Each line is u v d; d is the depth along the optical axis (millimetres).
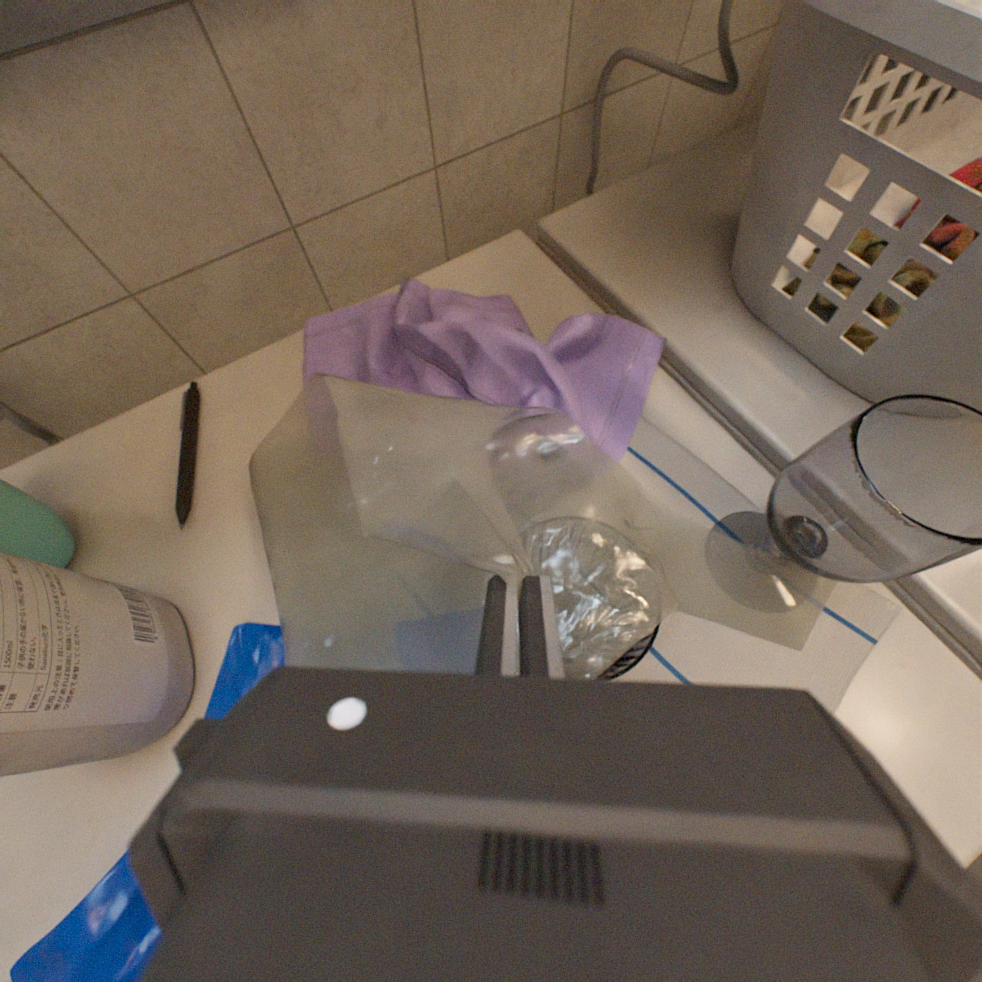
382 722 69
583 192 562
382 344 393
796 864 52
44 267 343
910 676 280
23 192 306
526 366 336
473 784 60
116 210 339
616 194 486
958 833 247
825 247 312
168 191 346
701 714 69
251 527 347
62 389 419
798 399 367
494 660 98
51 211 320
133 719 249
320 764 63
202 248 389
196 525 350
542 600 124
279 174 376
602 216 472
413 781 60
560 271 443
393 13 334
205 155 341
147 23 277
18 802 278
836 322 338
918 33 200
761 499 333
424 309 408
